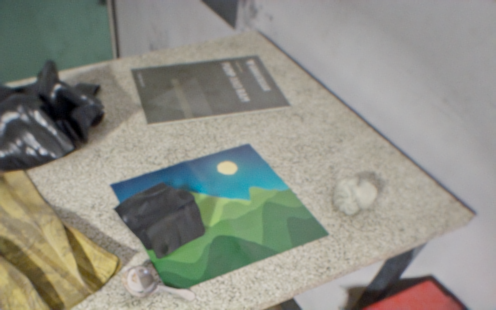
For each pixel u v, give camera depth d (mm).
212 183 689
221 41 960
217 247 615
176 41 1463
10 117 682
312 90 851
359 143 756
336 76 855
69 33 1904
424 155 735
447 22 621
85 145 745
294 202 669
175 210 596
